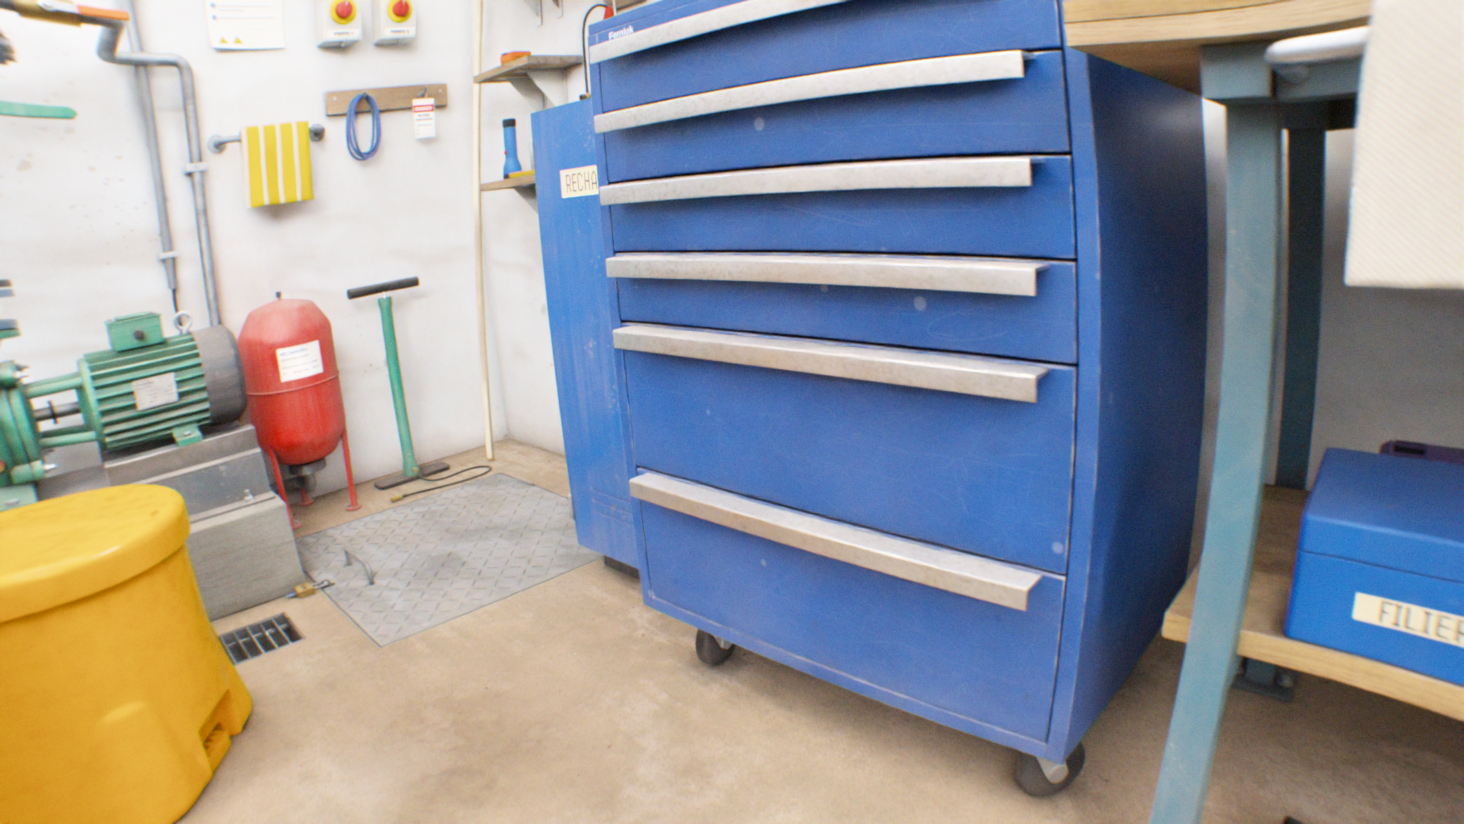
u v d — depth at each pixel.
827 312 0.896
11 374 1.267
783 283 0.930
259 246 2.003
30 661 0.815
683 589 1.181
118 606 0.871
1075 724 0.799
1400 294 0.934
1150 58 0.586
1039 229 0.707
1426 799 0.821
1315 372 0.899
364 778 1.011
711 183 0.925
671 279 1.056
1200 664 0.624
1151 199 0.781
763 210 0.927
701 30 0.883
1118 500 0.781
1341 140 0.943
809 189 0.833
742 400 1.015
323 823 0.915
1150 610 0.961
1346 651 0.588
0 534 0.905
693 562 1.151
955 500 0.833
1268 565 0.751
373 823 0.921
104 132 1.672
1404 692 0.563
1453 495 0.598
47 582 0.803
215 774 1.003
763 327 0.965
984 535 0.816
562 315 1.521
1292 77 0.453
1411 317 0.931
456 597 1.578
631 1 1.823
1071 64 0.644
